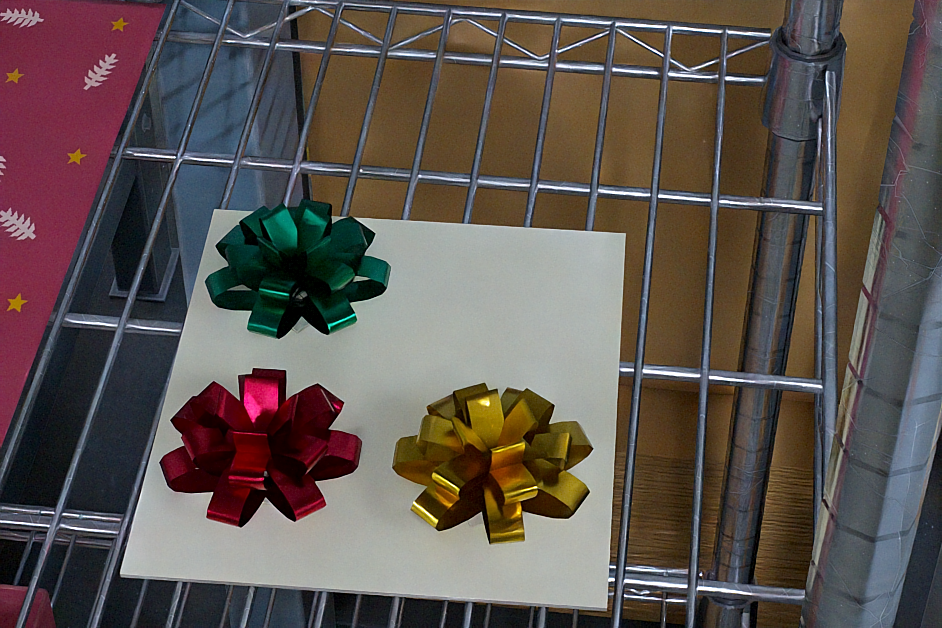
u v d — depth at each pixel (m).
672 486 1.519
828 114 0.906
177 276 2.200
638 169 1.301
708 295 0.827
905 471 0.509
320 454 0.727
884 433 0.498
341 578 0.723
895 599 0.552
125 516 0.747
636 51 1.228
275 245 0.802
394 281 0.828
